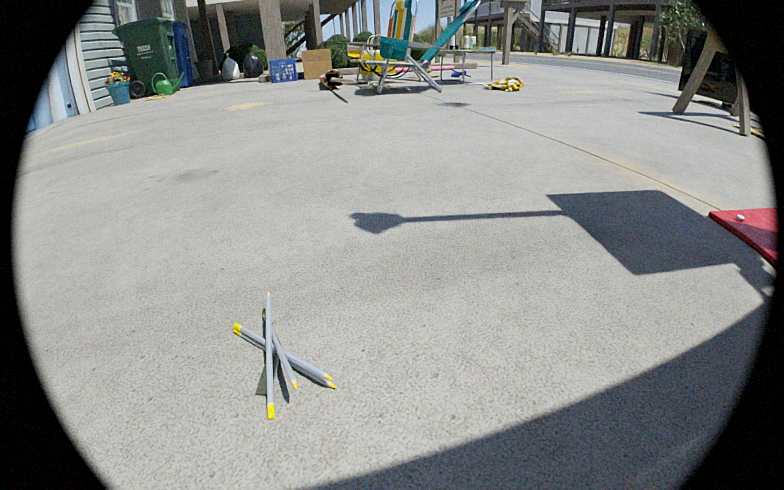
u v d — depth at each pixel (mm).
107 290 516
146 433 305
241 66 6379
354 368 380
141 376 368
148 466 275
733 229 597
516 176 899
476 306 463
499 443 297
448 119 1604
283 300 488
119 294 507
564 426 306
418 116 1696
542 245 593
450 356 390
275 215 741
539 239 611
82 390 342
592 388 340
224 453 293
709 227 626
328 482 272
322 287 512
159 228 709
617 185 829
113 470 264
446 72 4487
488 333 419
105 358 389
